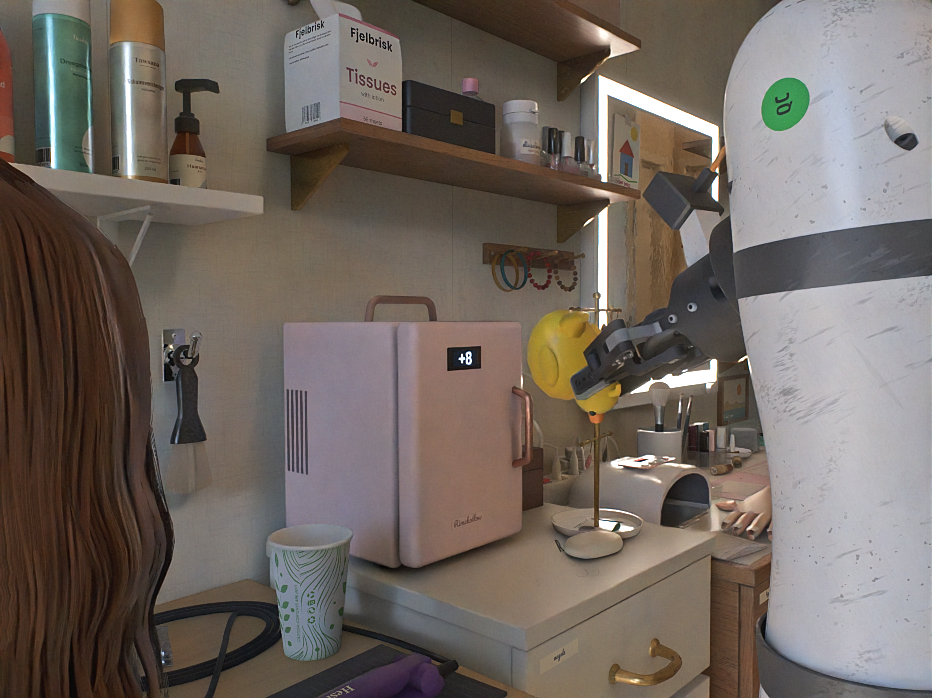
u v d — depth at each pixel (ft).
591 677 2.487
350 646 2.397
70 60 2.220
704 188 1.834
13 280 0.828
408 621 2.553
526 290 4.405
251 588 2.921
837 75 0.952
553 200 4.411
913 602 0.945
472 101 3.384
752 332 1.087
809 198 0.977
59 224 0.905
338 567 2.307
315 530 2.489
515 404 2.988
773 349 1.043
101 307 0.935
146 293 2.749
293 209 3.184
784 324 1.019
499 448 2.919
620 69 5.111
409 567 2.757
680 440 4.635
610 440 5.125
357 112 2.916
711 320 1.668
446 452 2.692
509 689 2.113
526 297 4.406
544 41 4.220
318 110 2.928
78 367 0.862
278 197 3.151
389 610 2.617
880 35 0.934
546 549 2.965
